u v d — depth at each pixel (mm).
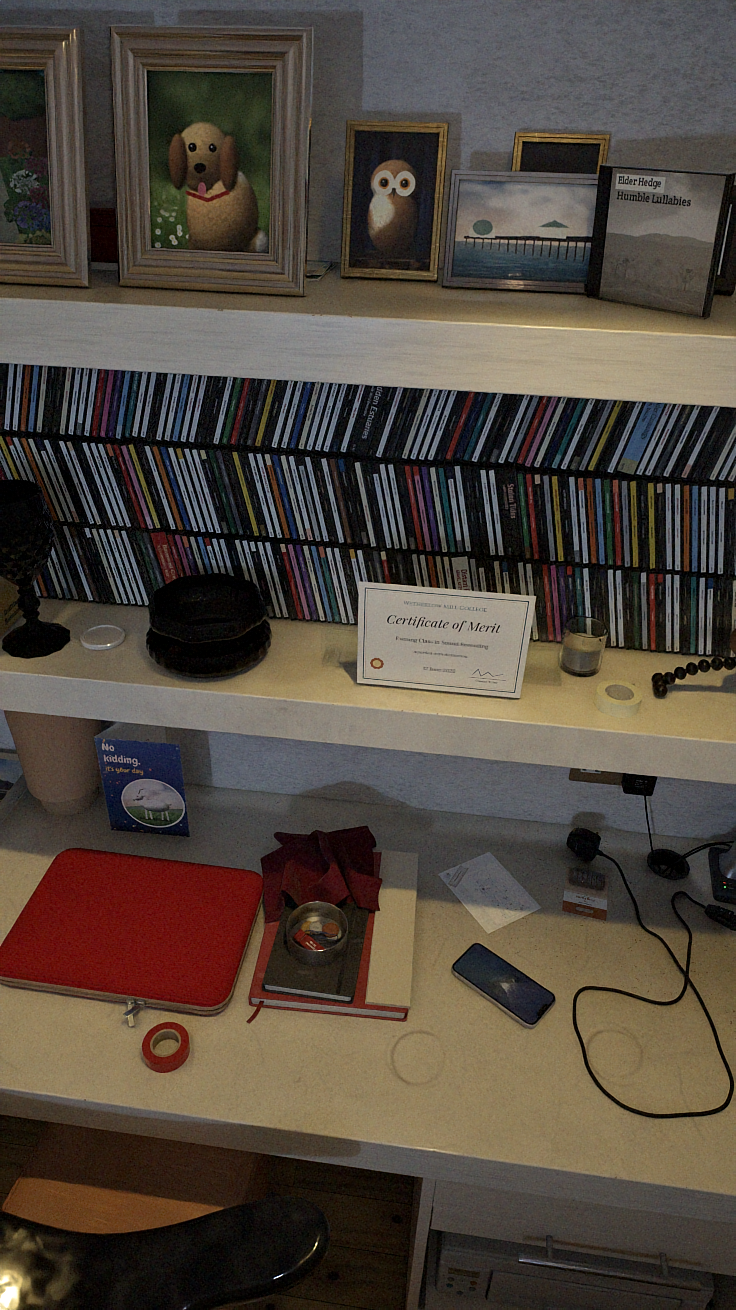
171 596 1135
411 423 1032
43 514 1036
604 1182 1031
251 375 837
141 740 1476
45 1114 1118
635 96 950
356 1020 1190
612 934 1328
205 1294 889
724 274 935
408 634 1018
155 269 873
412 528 1106
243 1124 1067
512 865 1445
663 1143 1057
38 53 816
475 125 984
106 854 1401
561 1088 1114
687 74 933
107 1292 890
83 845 1459
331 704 1040
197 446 1083
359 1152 1067
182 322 818
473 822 1531
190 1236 930
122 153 844
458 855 1462
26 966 1215
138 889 1340
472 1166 1050
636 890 1405
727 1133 1070
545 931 1329
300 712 1053
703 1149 1052
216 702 1062
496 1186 1068
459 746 1049
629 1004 1223
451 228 916
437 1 927
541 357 792
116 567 1196
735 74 928
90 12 974
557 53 938
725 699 1068
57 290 867
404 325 793
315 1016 1194
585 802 1501
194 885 1349
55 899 1318
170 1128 1096
